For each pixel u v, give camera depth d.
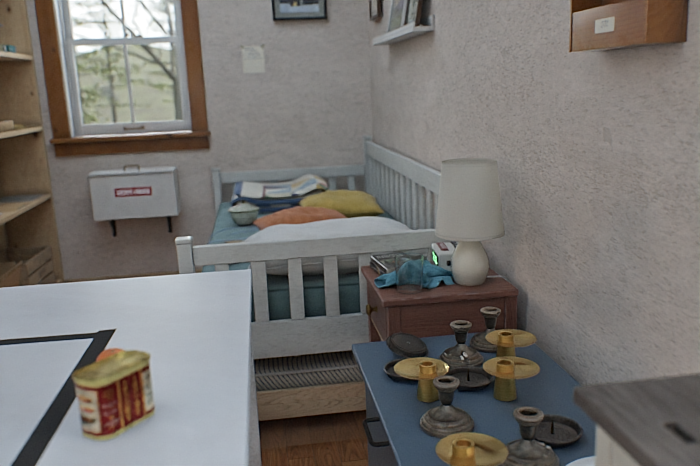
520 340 1.606
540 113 1.723
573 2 1.363
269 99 4.065
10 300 1.515
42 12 3.782
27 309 1.445
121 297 1.501
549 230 1.719
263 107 4.070
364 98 4.143
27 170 3.914
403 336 1.730
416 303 1.835
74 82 3.965
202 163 4.086
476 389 1.493
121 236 4.107
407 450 1.267
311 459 2.206
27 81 3.818
